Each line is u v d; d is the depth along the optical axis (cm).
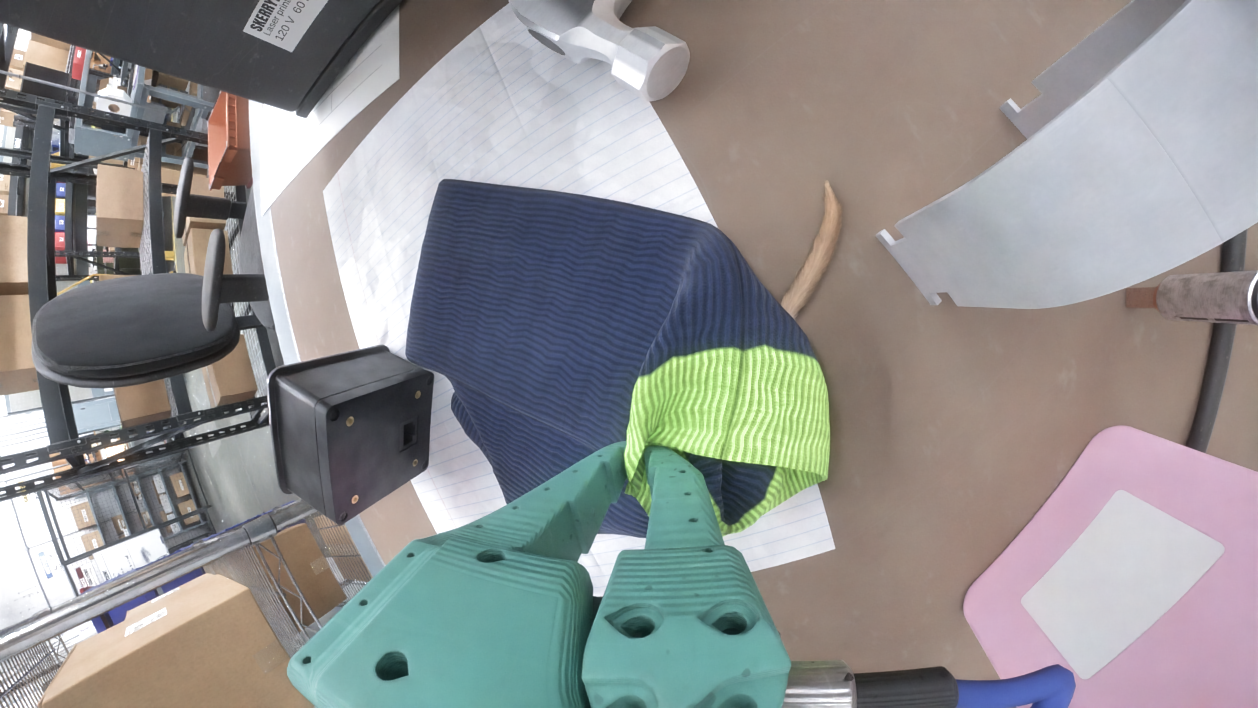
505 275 15.1
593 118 13.6
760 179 12.0
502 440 15.5
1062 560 7.5
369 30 16.0
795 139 11.4
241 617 42.7
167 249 319.1
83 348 40.7
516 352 14.9
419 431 17.9
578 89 13.6
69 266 198.6
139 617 39.0
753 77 11.4
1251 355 5.2
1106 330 8.0
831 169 11.1
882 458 11.9
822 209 11.5
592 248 13.7
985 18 7.7
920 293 10.7
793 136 11.4
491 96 14.9
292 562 87.4
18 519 182.5
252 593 46.4
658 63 10.3
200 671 32.4
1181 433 6.8
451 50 15.3
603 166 13.8
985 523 10.5
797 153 11.4
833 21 9.9
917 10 8.6
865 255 11.2
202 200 70.3
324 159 19.9
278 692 41.4
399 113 16.9
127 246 123.0
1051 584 7.4
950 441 10.9
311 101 18.4
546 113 14.2
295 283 22.6
